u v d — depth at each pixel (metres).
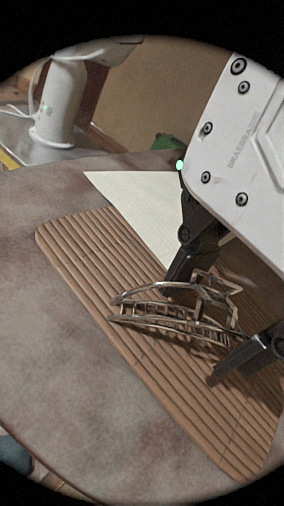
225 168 0.072
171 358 0.136
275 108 0.053
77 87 0.418
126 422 0.104
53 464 0.079
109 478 0.085
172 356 0.137
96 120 1.847
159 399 0.116
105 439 0.095
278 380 0.170
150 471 0.094
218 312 0.184
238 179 0.068
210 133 0.075
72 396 0.100
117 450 0.095
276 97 0.052
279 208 0.059
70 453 0.085
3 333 0.102
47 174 0.188
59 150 0.514
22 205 0.154
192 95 1.361
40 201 0.165
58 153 0.504
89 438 0.093
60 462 0.081
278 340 0.080
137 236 0.192
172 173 0.329
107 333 0.125
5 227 0.137
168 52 1.261
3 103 1.728
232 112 0.066
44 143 0.490
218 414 0.127
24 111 0.559
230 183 0.071
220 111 0.070
